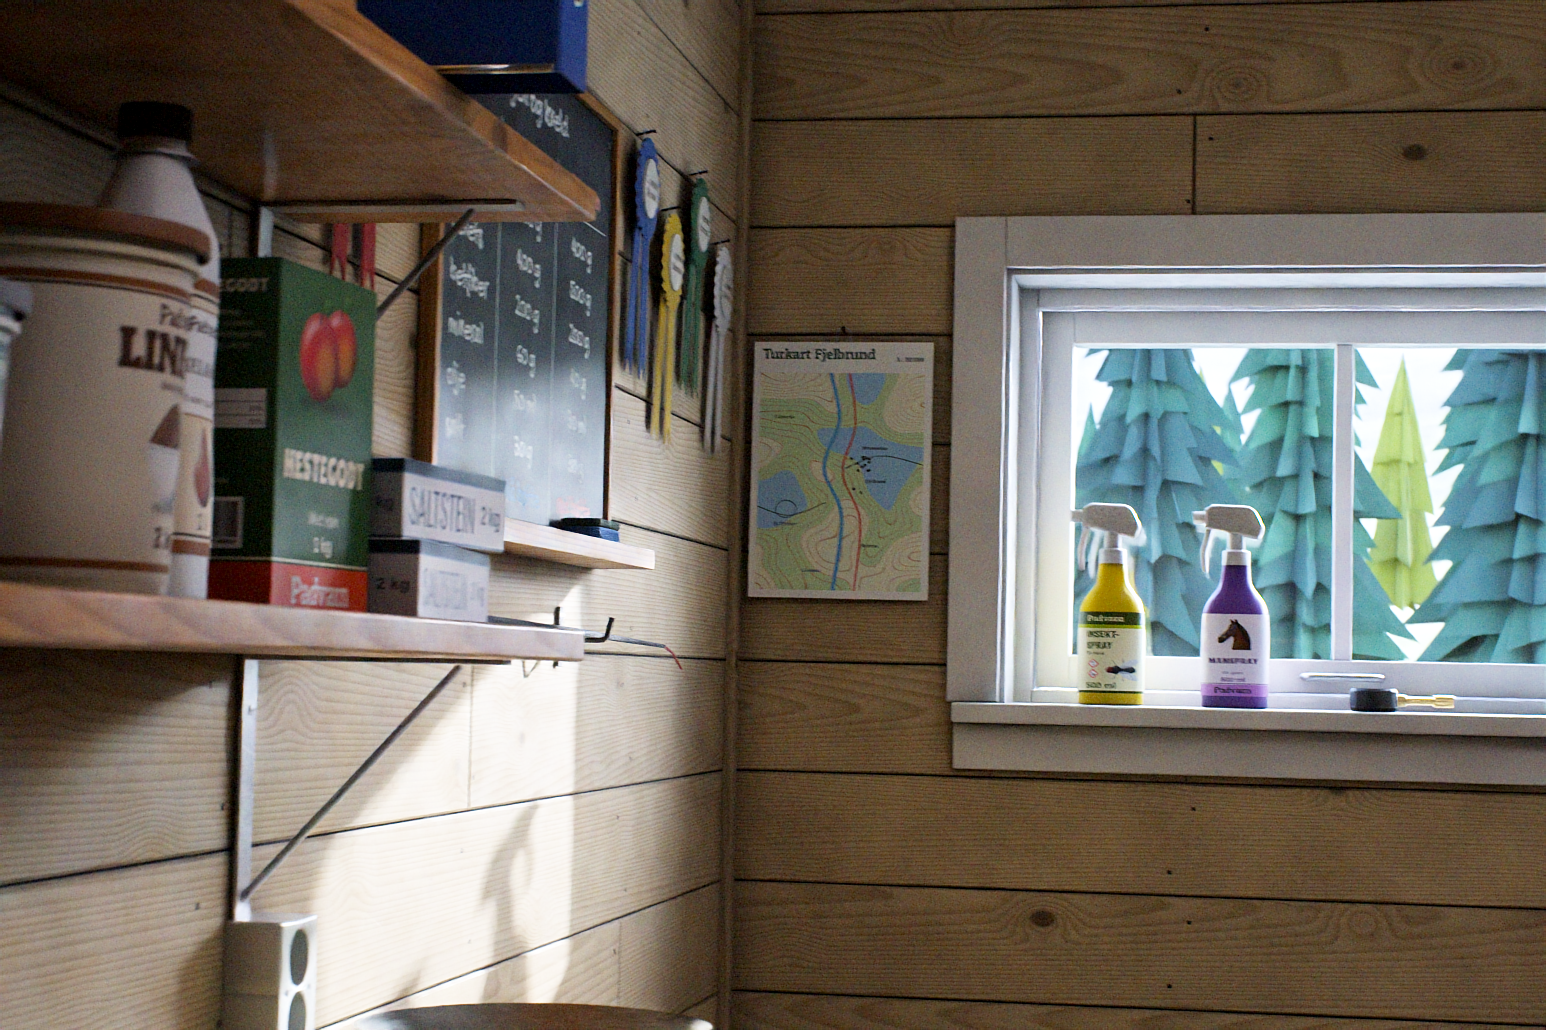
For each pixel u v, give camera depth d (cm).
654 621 308.8
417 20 152.5
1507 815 336.0
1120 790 344.6
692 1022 167.3
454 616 172.1
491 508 178.6
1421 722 334.2
